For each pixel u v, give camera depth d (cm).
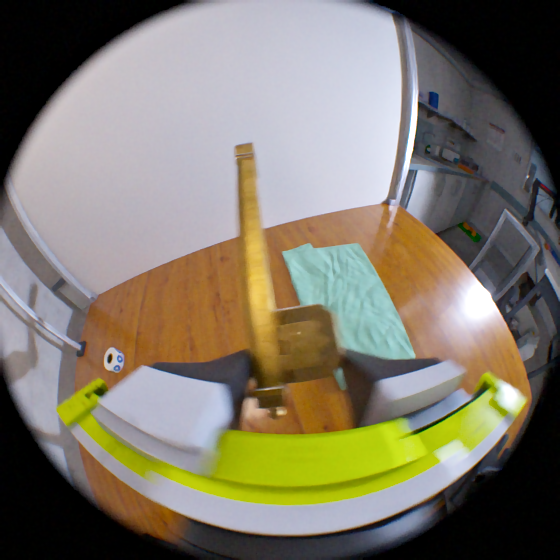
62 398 23.7
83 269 38.7
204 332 36.2
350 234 51.4
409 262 41.7
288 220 58.2
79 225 28.7
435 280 36.5
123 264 46.6
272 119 31.8
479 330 24.2
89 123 11.6
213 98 23.5
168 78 14.8
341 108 31.4
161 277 49.5
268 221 56.1
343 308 35.8
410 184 82.9
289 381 8.0
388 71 18.9
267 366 9.0
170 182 35.9
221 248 54.0
